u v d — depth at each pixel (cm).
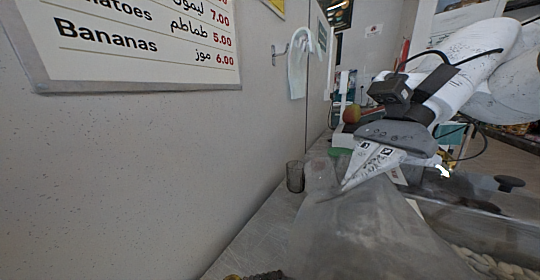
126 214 19.5
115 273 19.3
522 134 249.6
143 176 20.7
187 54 23.2
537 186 162.0
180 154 24.8
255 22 37.1
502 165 204.9
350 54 261.9
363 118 230.3
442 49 24.8
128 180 19.3
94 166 16.6
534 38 34.0
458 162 153.9
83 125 15.6
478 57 21.8
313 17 74.3
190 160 26.4
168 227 24.4
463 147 149.1
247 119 38.8
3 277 12.8
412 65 152.5
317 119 107.3
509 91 20.4
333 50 129.4
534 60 18.1
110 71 16.4
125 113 18.3
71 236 15.8
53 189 14.5
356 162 27.1
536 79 18.0
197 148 27.3
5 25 11.4
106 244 18.2
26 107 12.8
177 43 21.8
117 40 16.5
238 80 33.4
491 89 22.2
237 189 38.6
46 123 13.7
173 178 24.2
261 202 50.3
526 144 236.3
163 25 20.1
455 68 21.4
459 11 166.2
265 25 40.8
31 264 13.9
